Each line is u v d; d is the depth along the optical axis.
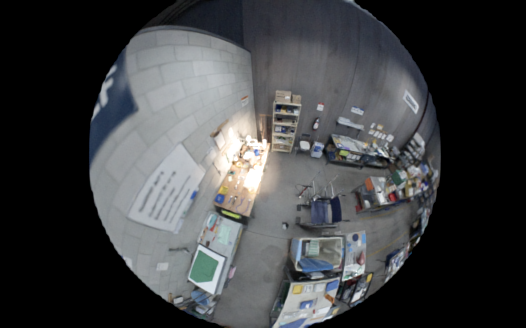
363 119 2.038
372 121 1.923
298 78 1.934
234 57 1.175
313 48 1.256
